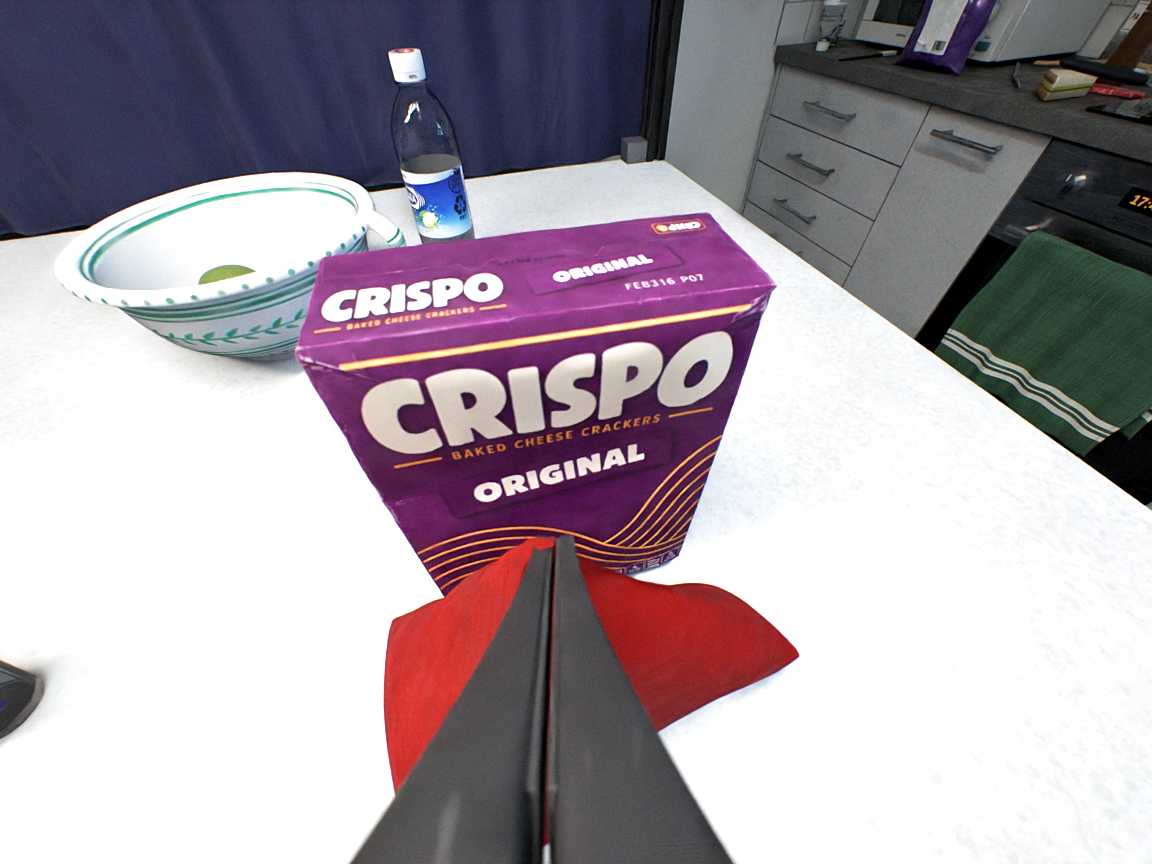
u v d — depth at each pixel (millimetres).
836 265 1455
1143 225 810
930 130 1098
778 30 1412
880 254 1302
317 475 363
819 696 250
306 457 377
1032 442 369
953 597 285
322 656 270
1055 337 920
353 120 725
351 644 275
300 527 331
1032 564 299
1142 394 812
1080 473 347
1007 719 241
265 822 220
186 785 230
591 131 821
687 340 152
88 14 562
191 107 656
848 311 502
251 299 362
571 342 143
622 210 702
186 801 226
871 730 239
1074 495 334
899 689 252
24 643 280
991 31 1090
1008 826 212
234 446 387
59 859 212
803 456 365
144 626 285
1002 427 381
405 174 500
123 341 496
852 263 1398
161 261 458
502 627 79
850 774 227
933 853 207
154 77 615
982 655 262
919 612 280
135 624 286
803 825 214
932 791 222
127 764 237
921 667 259
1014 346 980
